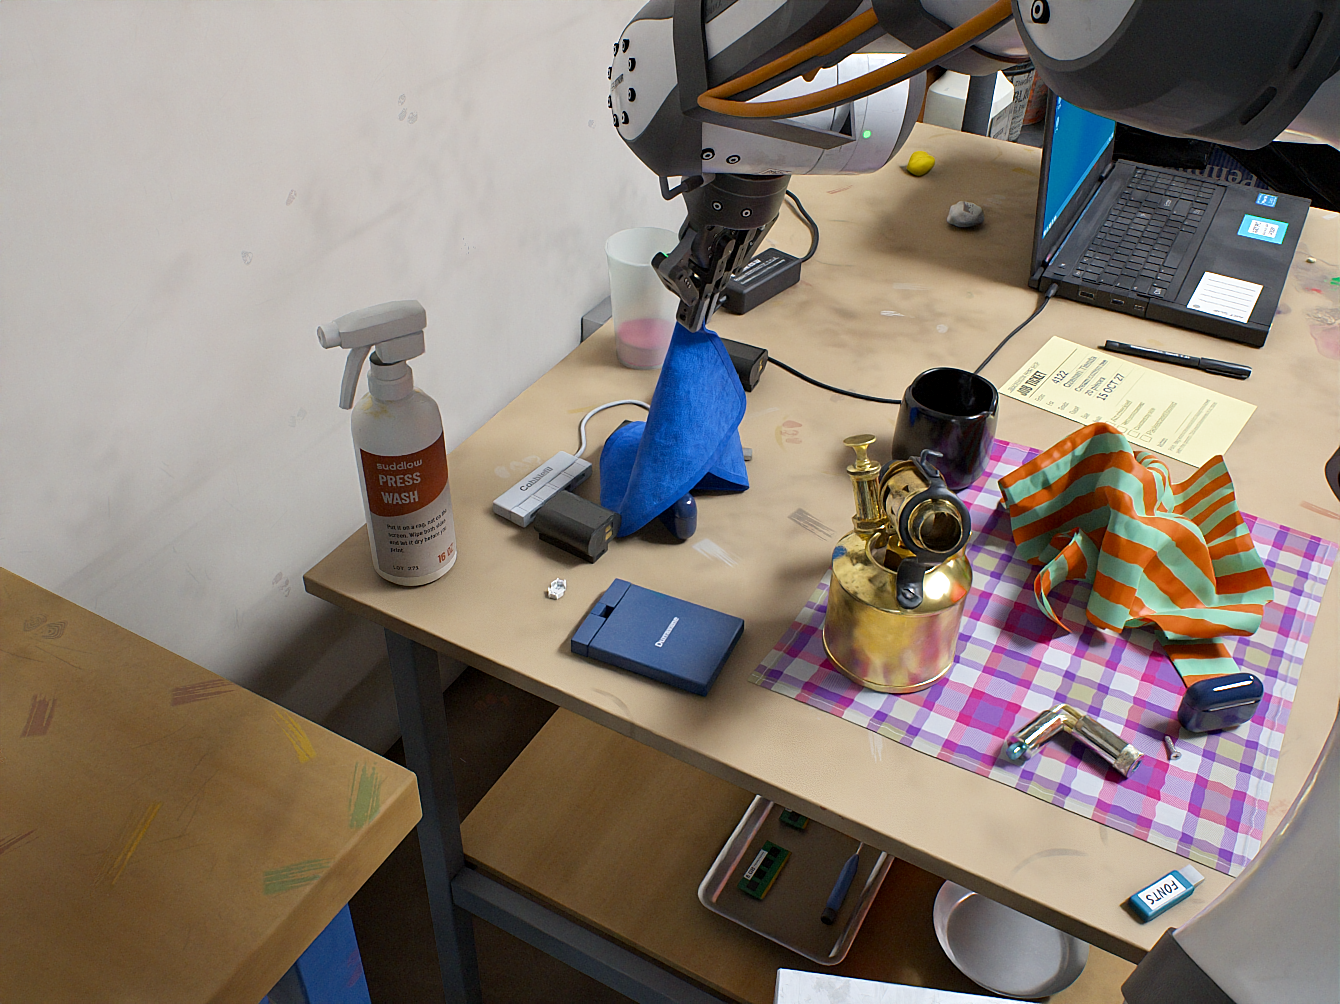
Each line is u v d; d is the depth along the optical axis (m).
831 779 0.870
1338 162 2.111
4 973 0.570
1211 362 1.295
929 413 1.085
